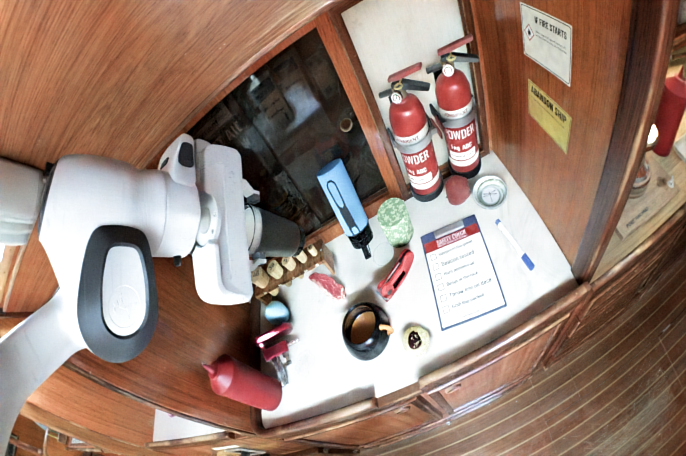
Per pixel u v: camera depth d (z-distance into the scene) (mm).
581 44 254
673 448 540
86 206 182
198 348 580
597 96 265
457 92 540
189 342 561
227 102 641
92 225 188
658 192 437
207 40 285
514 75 462
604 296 534
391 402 543
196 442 682
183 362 523
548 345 622
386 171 724
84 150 296
